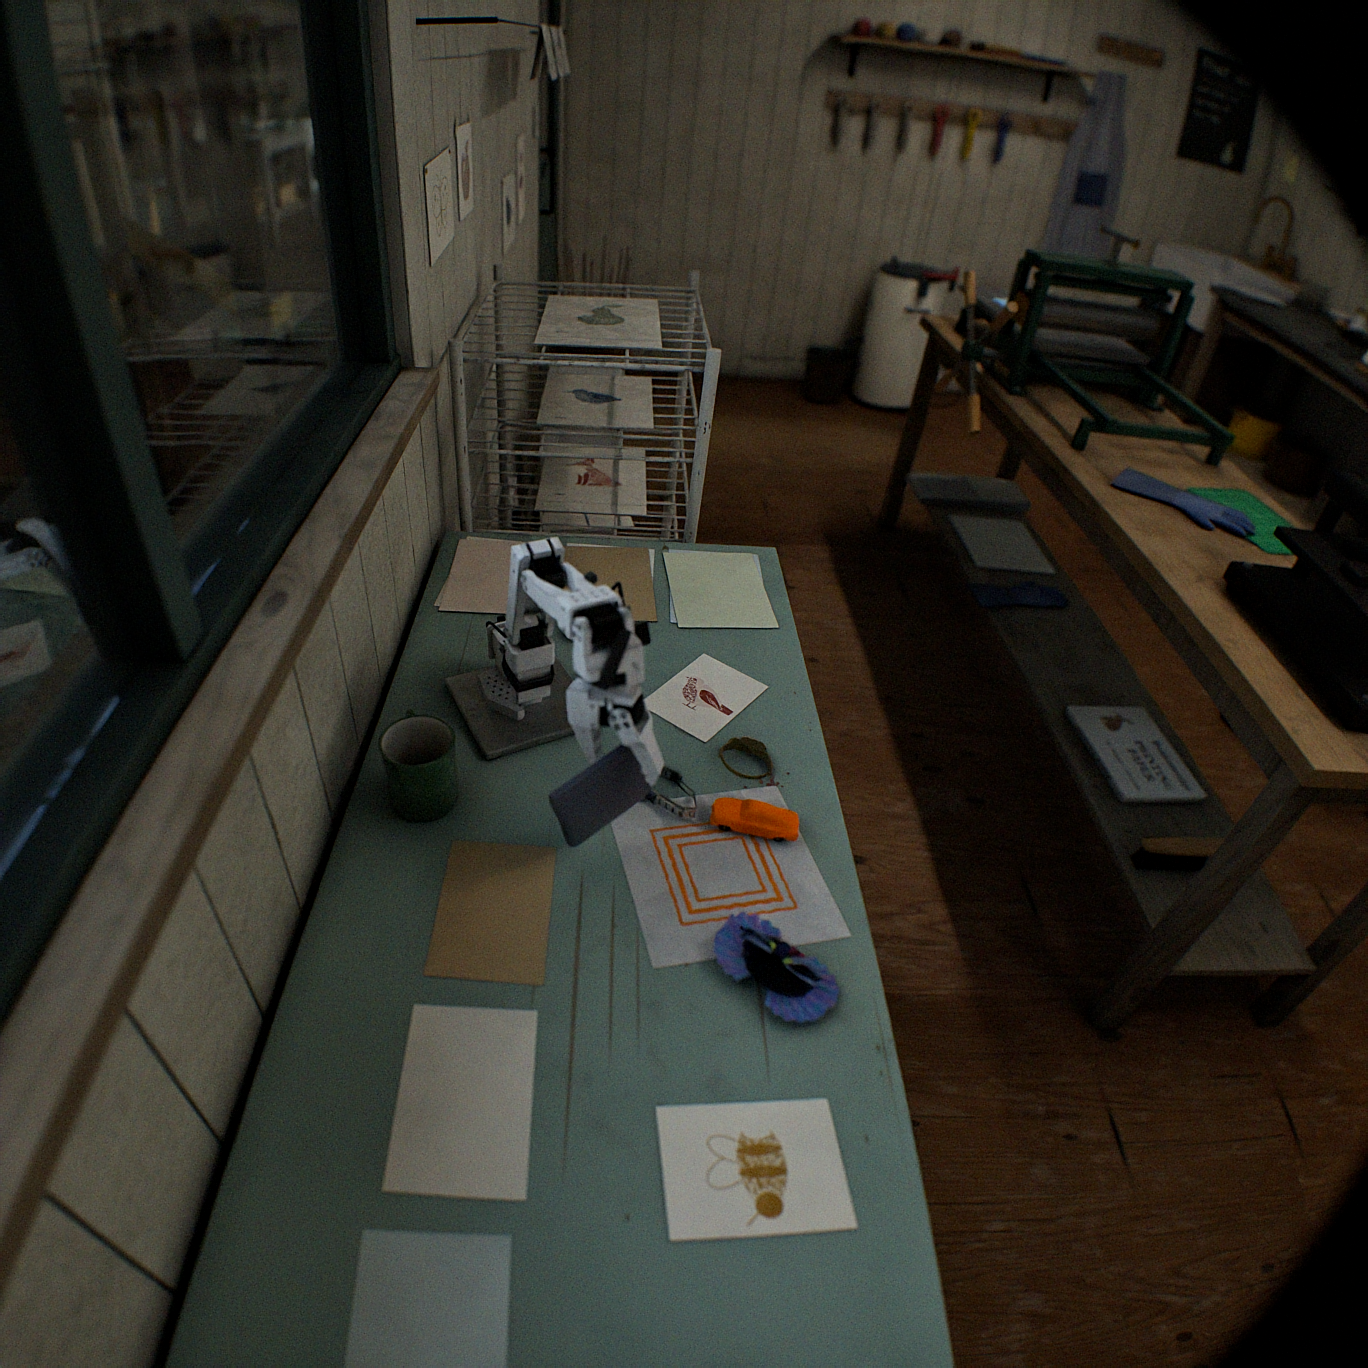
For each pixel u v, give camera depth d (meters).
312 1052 0.701
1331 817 1.921
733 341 4.115
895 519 2.989
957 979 1.608
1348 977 1.559
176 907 0.567
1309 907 1.710
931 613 2.591
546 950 0.781
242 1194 0.608
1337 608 1.217
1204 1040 1.480
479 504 1.840
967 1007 1.560
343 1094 0.673
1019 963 1.632
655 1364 0.527
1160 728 1.863
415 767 0.839
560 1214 0.605
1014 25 3.064
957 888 1.779
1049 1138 1.357
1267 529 1.518
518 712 1.004
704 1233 0.593
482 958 0.774
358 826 0.896
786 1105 0.668
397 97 0.953
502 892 0.831
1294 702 1.106
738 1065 0.697
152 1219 0.533
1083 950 1.651
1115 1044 1.487
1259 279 3.267
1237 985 1.569
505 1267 0.575
